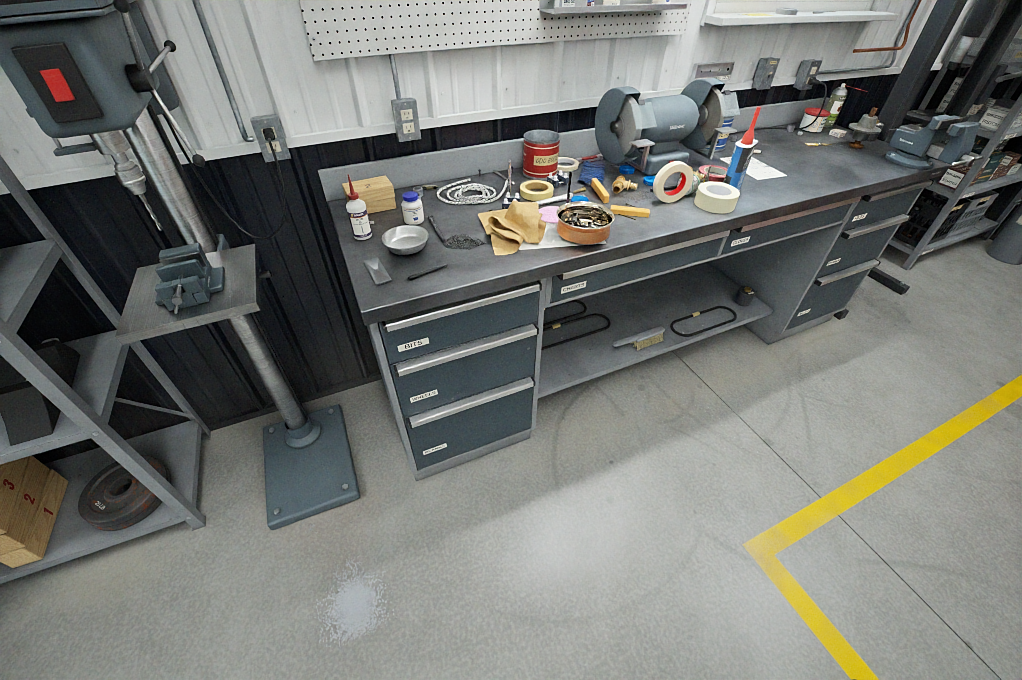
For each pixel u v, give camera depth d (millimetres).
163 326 911
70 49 647
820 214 1615
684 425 1866
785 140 1903
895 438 1815
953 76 2447
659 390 2010
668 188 1496
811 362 2147
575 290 1314
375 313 1023
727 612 1341
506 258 1174
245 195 1343
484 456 1751
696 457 1751
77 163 1117
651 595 1378
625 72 1608
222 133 1217
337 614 1331
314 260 1571
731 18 1526
